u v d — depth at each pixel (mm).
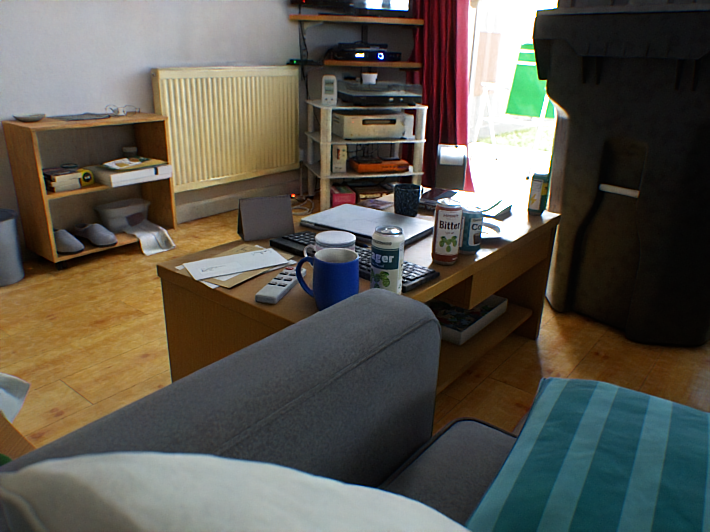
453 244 1332
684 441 571
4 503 318
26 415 1489
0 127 2311
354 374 661
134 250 2678
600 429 604
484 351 1667
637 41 1662
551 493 526
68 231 2627
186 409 547
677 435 583
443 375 1523
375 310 766
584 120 1893
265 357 643
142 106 2773
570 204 2011
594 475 539
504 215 1781
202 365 1307
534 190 1760
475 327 1734
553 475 549
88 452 487
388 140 3294
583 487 527
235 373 610
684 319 1895
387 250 1093
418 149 3356
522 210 1844
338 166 3323
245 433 540
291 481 354
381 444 729
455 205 1301
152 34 2720
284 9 3316
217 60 3043
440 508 652
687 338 1924
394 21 3400
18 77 2317
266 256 1351
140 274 2406
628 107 1773
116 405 1541
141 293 2226
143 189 2852
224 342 1224
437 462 737
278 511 297
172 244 2696
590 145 1899
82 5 2440
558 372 1768
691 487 512
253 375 607
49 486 311
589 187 1940
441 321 1791
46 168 2419
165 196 2744
